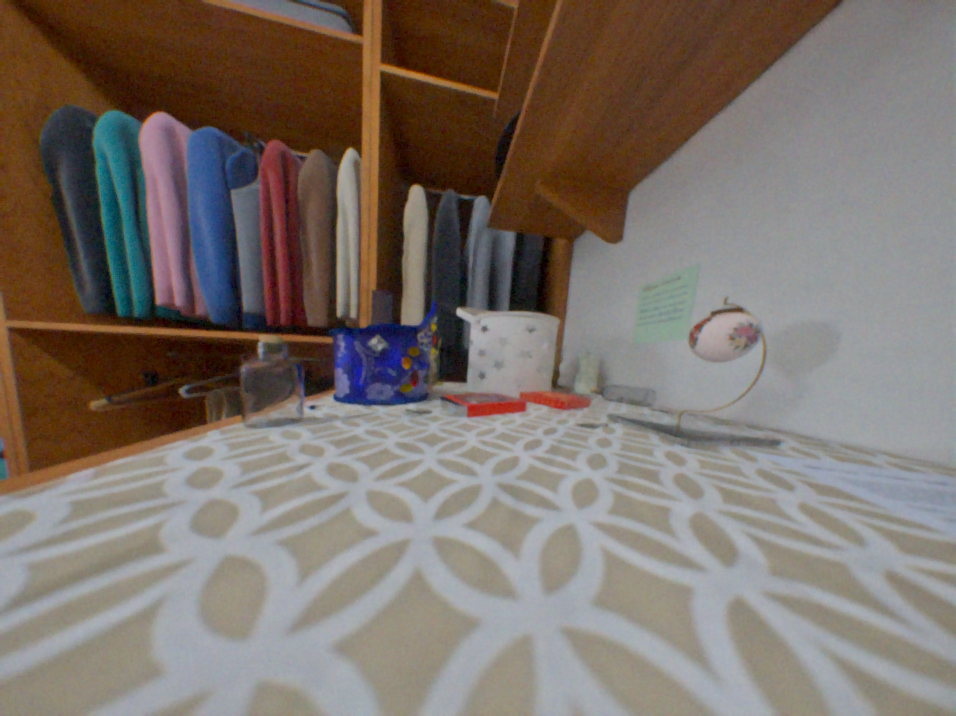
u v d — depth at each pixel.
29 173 0.484
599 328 0.526
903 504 0.105
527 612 0.054
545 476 0.119
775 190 0.253
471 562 0.066
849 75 0.209
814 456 0.165
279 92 0.611
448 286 0.652
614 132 0.343
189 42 0.519
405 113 0.610
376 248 0.564
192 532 0.073
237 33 0.501
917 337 0.173
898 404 0.179
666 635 0.050
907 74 0.182
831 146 0.217
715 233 0.308
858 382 0.197
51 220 0.514
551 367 0.424
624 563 0.068
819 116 0.225
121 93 0.611
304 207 0.569
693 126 0.330
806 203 0.231
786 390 0.237
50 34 0.500
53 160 0.481
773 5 0.219
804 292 0.229
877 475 0.135
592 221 0.452
